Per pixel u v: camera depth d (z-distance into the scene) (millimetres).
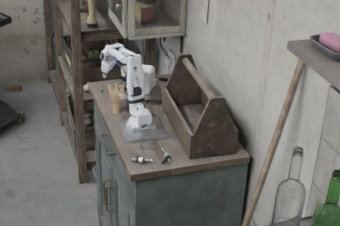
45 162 3365
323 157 1530
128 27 2445
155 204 1950
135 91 2077
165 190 1935
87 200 3054
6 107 3665
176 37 2667
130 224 2044
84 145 3080
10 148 3487
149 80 2333
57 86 4025
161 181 1912
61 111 3701
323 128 1514
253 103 1955
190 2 2427
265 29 1795
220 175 1980
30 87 4250
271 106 1825
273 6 1723
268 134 1870
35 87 4252
